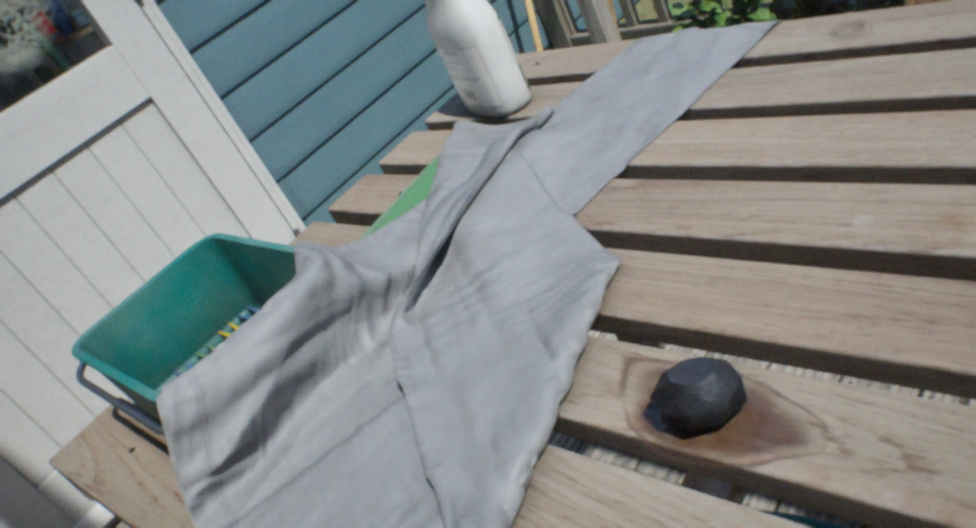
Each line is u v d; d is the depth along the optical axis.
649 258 0.584
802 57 0.738
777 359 0.481
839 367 0.454
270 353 0.564
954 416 0.386
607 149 0.735
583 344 0.523
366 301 0.632
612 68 0.876
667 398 0.435
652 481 0.429
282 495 0.541
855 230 0.517
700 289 0.534
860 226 0.518
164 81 1.858
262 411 0.564
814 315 0.474
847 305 0.470
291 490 0.542
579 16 2.933
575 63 0.937
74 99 1.724
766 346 0.479
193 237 1.950
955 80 0.601
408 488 0.496
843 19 0.750
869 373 0.443
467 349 0.581
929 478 0.367
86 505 1.811
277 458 0.572
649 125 0.738
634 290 0.562
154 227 1.881
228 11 1.969
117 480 0.643
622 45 0.921
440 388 0.556
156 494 0.606
